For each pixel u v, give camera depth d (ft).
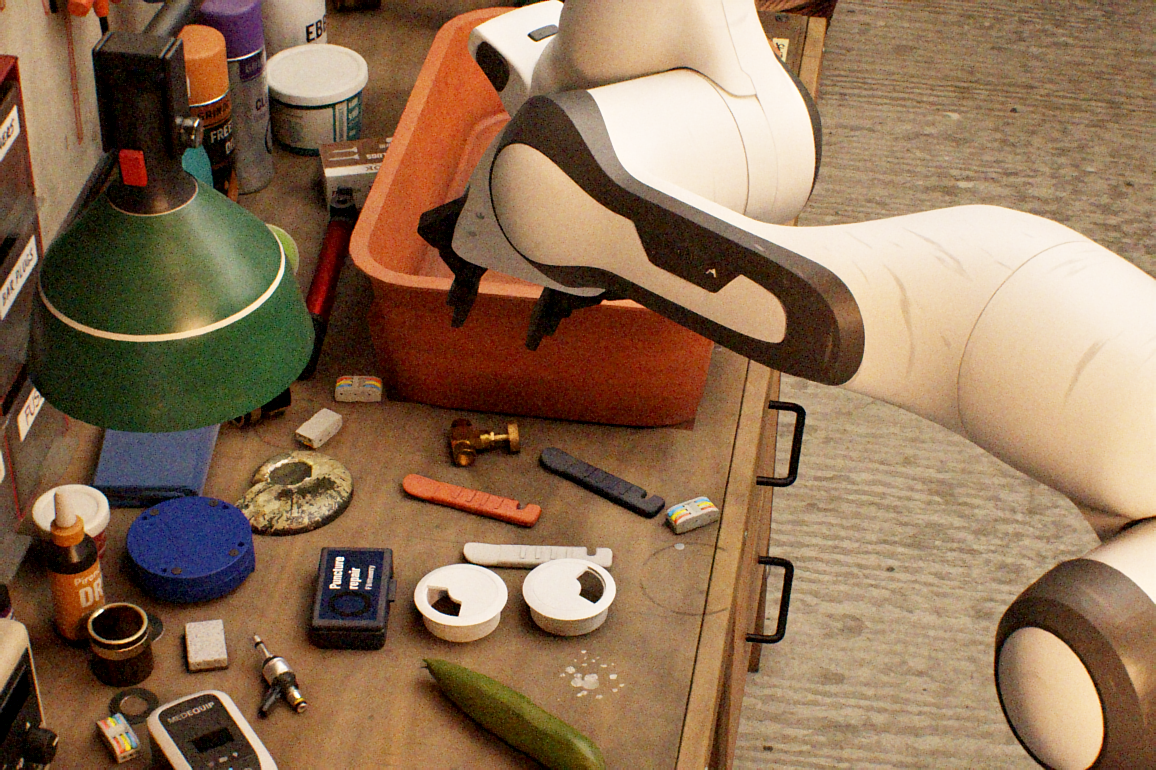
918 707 10.232
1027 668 3.474
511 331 6.733
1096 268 3.654
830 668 10.420
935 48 14.610
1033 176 13.493
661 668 6.161
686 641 6.239
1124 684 3.376
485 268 5.066
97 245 4.140
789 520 11.185
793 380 12.013
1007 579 10.866
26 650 5.567
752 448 6.856
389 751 5.927
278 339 4.237
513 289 6.607
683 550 6.516
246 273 4.185
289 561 6.473
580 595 6.375
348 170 7.735
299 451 6.784
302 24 8.175
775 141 4.289
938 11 14.976
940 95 14.173
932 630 10.606
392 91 8.379
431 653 6.200
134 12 7.147
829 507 11.257
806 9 13.016
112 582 6.400
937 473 11.452
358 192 7.767
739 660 8.606
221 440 6.874
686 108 4.231
